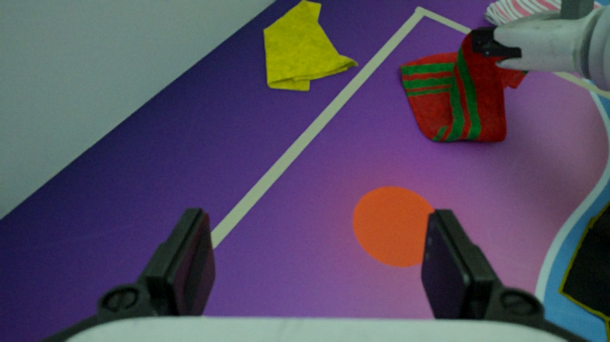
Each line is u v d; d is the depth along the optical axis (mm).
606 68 364
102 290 457
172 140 576
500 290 101
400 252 495
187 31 609
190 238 123
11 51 408
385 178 553
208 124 594
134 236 494
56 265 471
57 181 533
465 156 578
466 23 747
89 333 71
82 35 467
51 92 471
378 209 527
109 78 532
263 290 464
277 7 752
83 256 478
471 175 561
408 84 643
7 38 398
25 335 427
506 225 520
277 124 598
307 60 660
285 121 602
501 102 594
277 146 576
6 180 479
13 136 458
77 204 515
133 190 529
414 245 501
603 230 513
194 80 642
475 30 539
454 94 628
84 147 557
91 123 545
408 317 453
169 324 73
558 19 425
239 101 621
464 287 104
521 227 519
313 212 521
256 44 693
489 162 574
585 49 396
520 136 602
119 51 523
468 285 104
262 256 486
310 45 669
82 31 464
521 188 552
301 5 738
